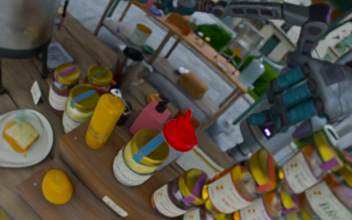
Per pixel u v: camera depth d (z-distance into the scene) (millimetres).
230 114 3181
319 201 192
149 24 4013
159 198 323
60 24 512
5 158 316
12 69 466
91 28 2498
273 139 979
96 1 3404
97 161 346
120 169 315
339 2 1425
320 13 479
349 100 230
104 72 534
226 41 4563
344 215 177
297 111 280
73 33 815
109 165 357
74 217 296
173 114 854
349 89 227
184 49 4087
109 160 365
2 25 297
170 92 2540
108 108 288
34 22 331
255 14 659
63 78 420
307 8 509
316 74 247
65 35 765
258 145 1037
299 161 195
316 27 503
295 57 851
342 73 213
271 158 251
